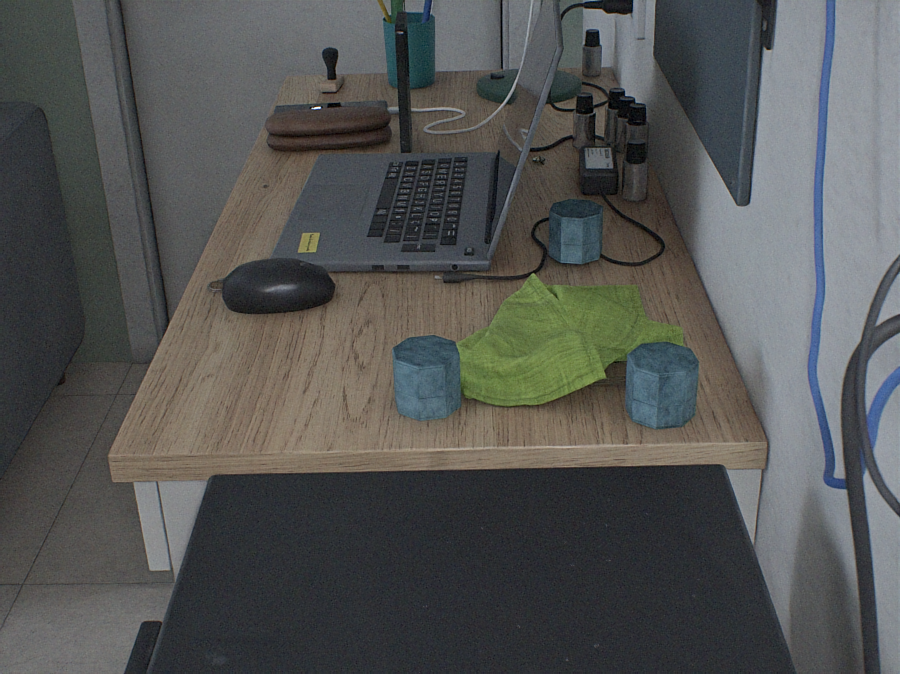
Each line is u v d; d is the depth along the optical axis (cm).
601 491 77.3
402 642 65.4
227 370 101.6
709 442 89.4
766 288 89.6
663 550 71.7
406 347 93.9
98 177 243.1
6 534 207.9
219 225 130.6
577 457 90.0
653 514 74.9
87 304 256.3
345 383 99.0
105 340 260.3
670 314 108.1
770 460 89.6
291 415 94.7
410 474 79.8
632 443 89.6
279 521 75.6
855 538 42.6
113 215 245.6
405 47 141.0
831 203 72.8
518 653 64.3
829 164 73.0
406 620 67.0
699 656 63.6
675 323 106.5
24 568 199.3
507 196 113.5
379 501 77.2
